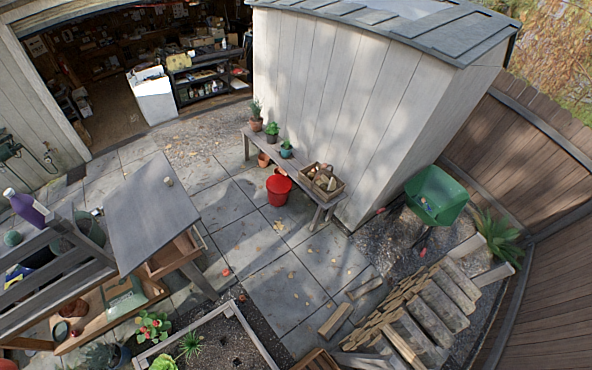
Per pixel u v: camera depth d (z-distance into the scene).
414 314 1.097
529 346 1.030
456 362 1.485
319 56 1.405
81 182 2.487
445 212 1.959
